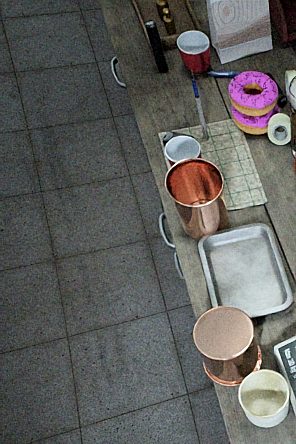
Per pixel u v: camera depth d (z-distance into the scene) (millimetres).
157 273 1846
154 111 979
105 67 2372
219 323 641
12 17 2496
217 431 1550
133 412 1583
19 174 2065
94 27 2491
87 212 1981
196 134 946
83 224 1953
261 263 810
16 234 1924
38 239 1915
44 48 2413
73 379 1641
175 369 1655
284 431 674
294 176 904
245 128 928
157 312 1764
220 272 801
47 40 2438
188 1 1091
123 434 1549
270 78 919
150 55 1051
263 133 941
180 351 1688
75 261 1869
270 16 1093
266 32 1031
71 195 2021
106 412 1585
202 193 847
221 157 919
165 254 1888
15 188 2030
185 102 992
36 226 1944
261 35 1031
